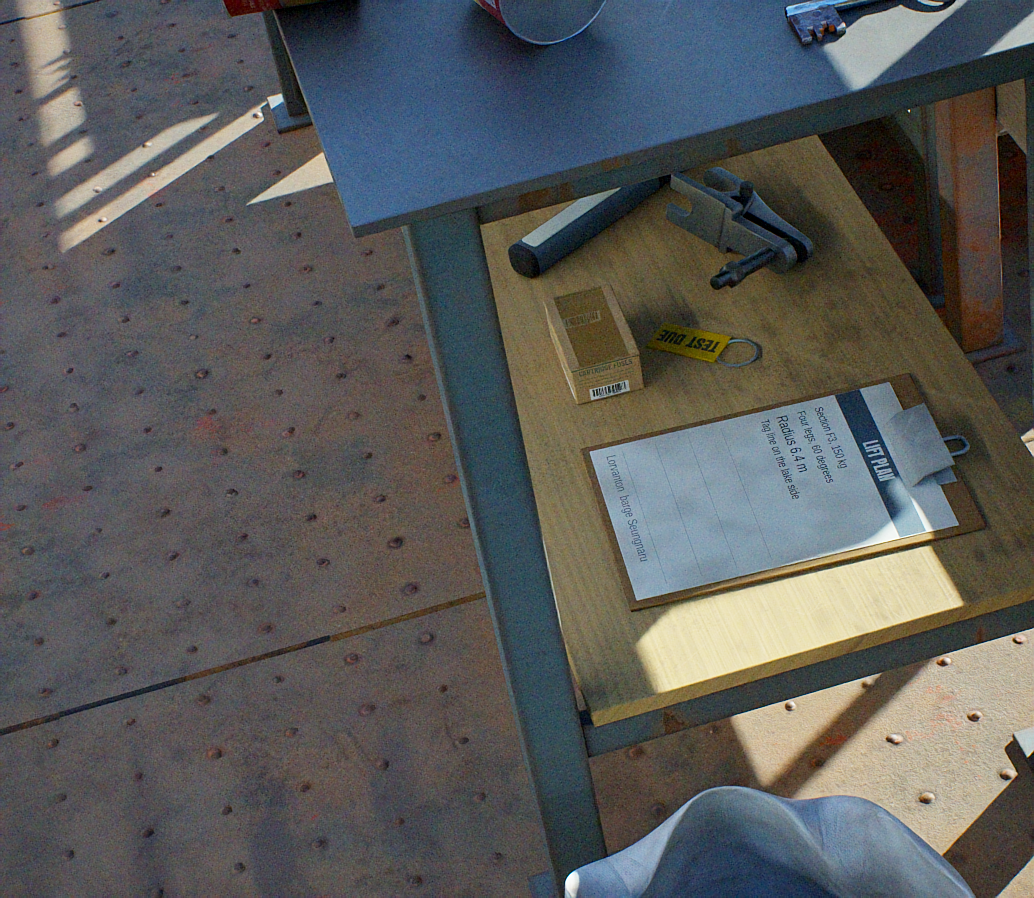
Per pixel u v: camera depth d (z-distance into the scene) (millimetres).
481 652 2473
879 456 2210
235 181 3219
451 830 2297
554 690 1993
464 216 1691
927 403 2264
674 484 2223
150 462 2791
